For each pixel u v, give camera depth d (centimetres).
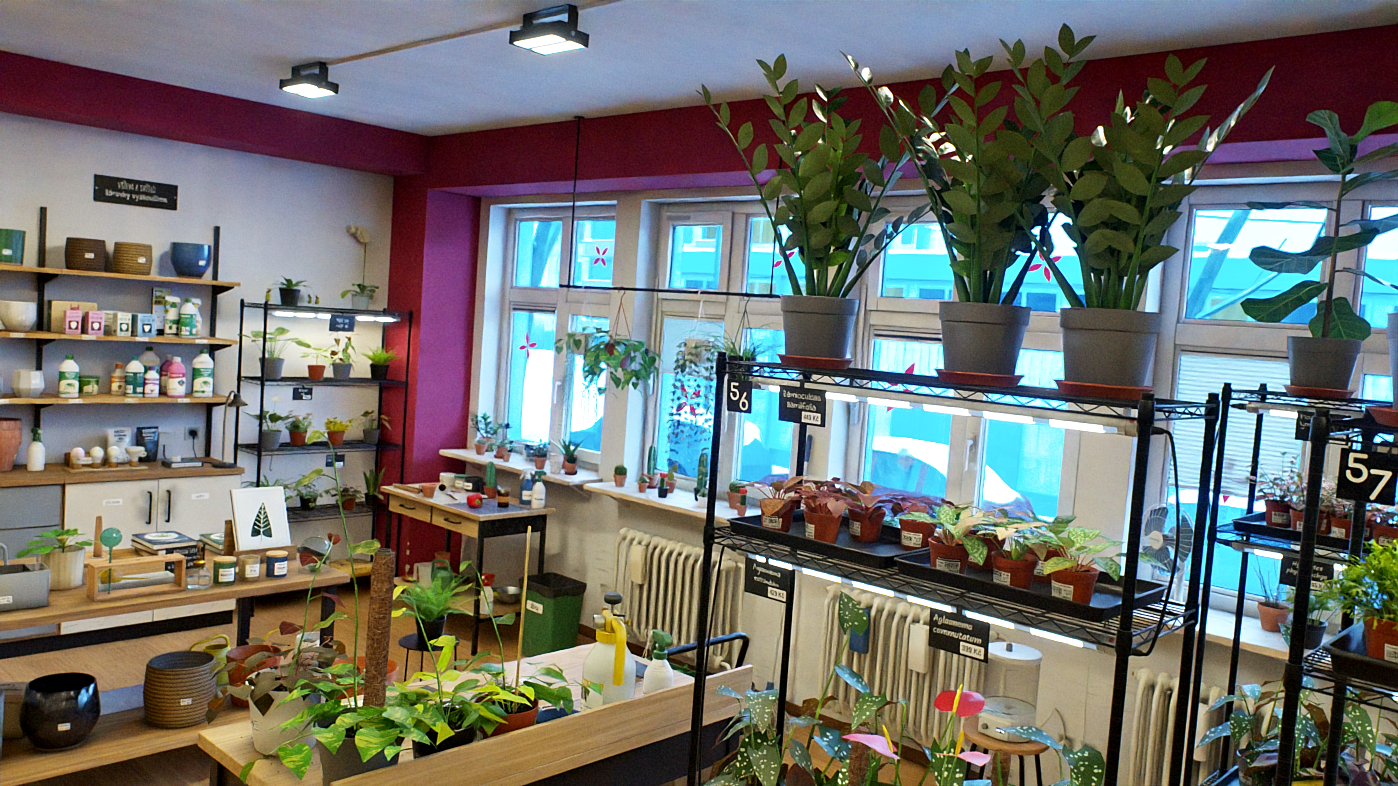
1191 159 171.5
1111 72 374.2
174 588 388.1
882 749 207.4
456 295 688.4
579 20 375.6
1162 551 393.5
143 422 596.6
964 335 201.2
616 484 585.0
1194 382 408.4
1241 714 297.8
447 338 686.6
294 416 628.1
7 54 500.2
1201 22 328.4
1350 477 155.8
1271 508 294.2
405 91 526.5
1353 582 167.4
